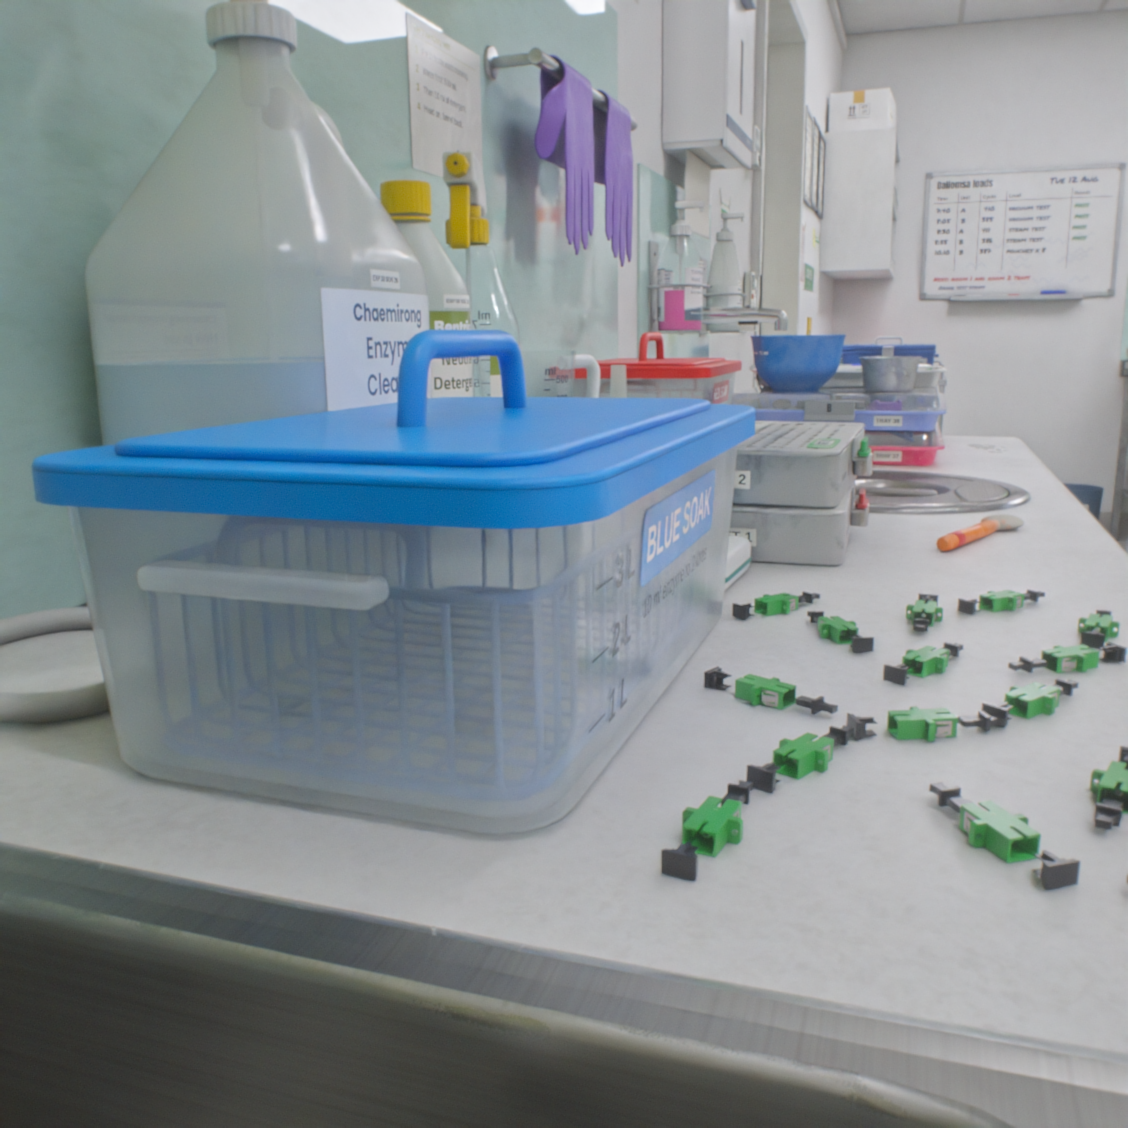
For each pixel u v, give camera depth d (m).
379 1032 0.232
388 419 0.407
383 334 0.548
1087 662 0.441
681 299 1.705
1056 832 0.302
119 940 0.256
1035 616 0.531
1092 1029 0.216
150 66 0.601
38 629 0.518
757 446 0.663
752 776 0.334
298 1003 0.239
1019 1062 0.203
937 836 0.301
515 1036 0.221
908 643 0.489
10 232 0.516
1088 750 0.361
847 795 0.329
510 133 1.123
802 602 0.555
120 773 0.353
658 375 1.160
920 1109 0.194
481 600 0.299
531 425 0.370
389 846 0.300
